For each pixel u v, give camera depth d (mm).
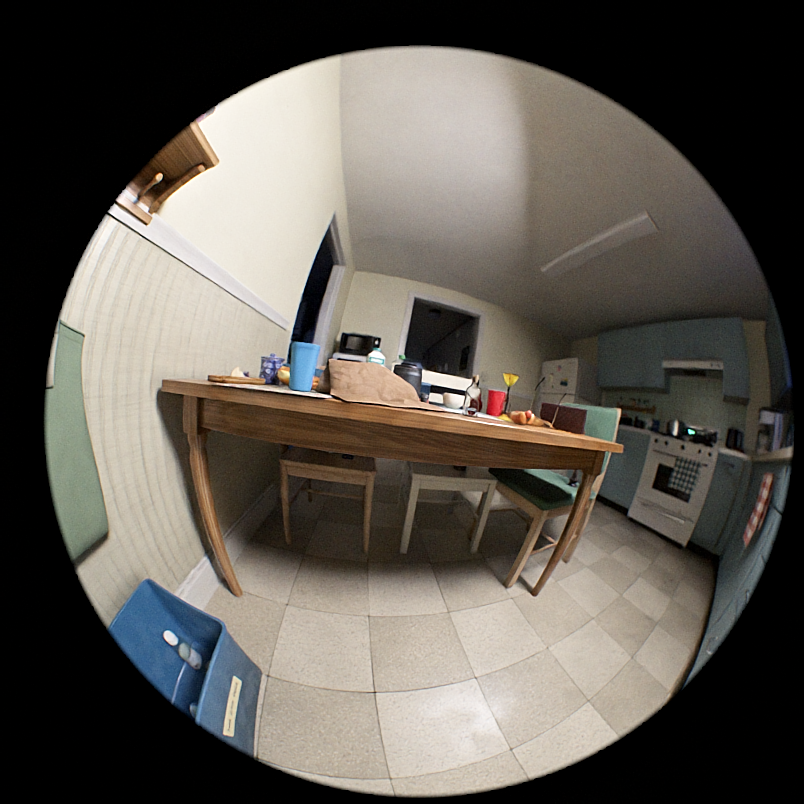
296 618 428
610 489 1583
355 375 437
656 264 620
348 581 683
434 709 192
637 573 589
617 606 435
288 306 904
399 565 847
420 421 361
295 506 1119
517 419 541
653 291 906
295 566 670
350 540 959
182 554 272
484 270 1839
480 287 2220
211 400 330
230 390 284
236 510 643
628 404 1869
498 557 963
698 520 505
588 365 2151
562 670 245
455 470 1015
